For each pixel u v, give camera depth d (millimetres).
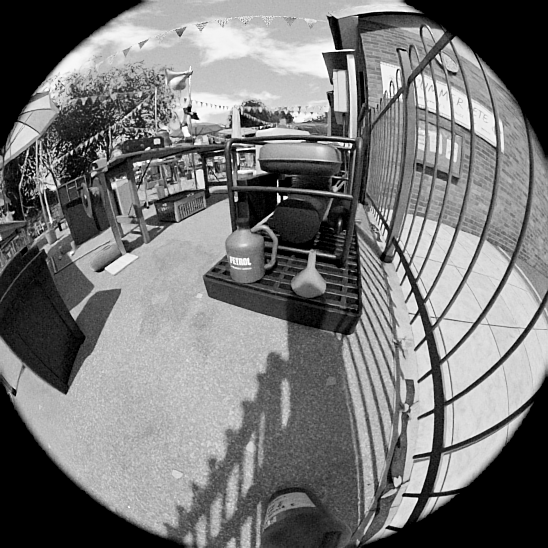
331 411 371
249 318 670
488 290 648
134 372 432
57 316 345
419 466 140
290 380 463
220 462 250
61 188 2023
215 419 355
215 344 568
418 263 958
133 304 705
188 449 266
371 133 1608
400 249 753
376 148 1472
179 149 1329
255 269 631
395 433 267
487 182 1086
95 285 808
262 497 168
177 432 302
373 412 344
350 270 713
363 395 396
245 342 579
